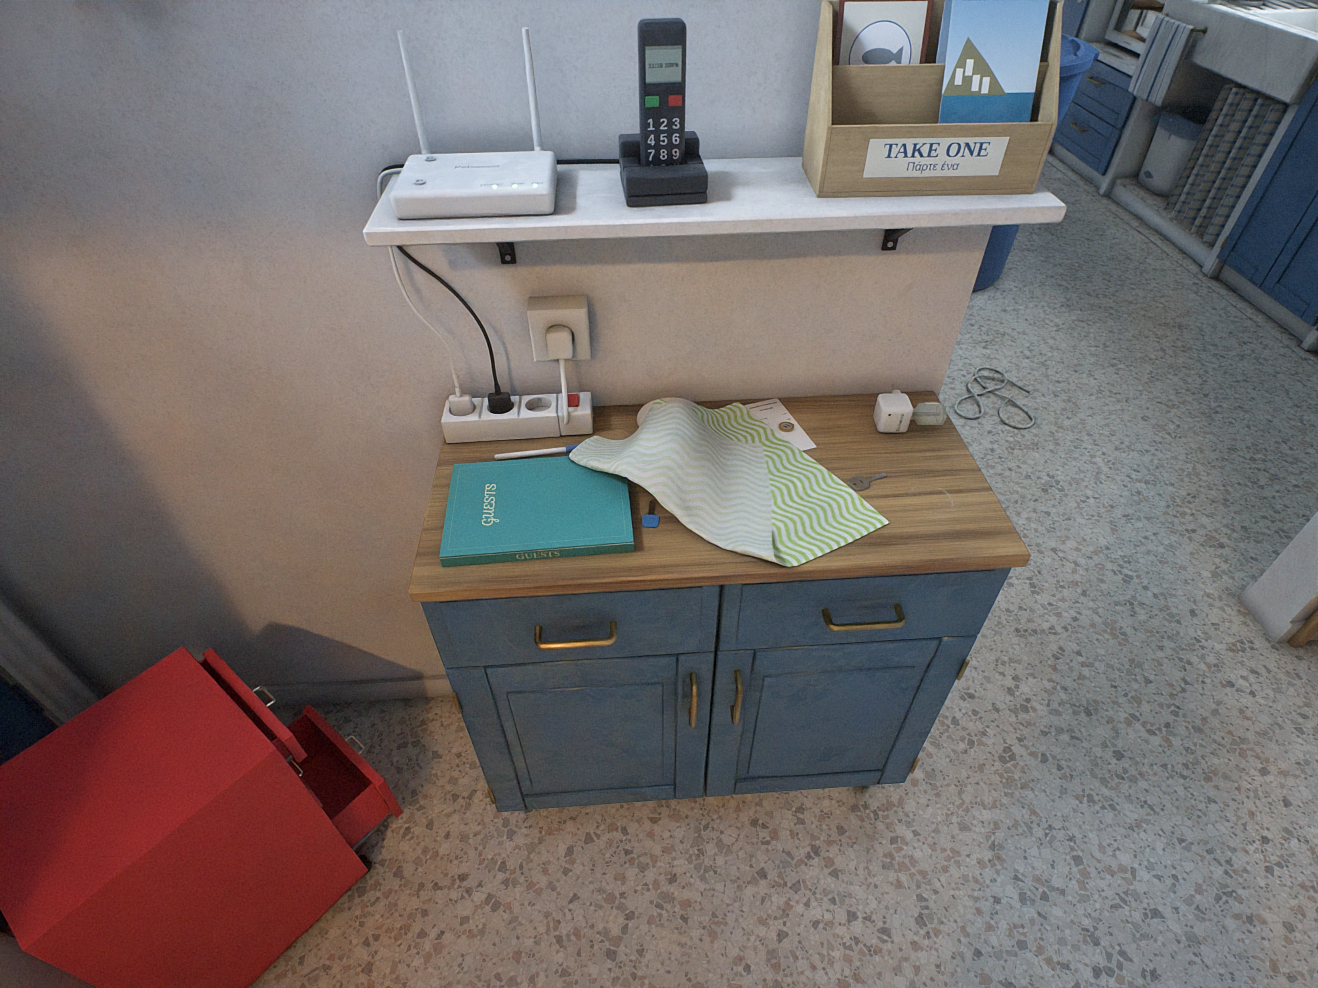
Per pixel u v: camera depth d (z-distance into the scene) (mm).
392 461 1203
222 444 1155
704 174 781
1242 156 2947
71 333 1007
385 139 866
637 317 1052
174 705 1093
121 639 1468
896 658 1096
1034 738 1592
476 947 1305
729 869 1399
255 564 1347
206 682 1121
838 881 1382
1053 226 3520
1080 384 2562
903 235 995
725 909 1348
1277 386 2548
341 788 1439
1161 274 3157
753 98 864
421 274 984
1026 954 1293
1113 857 1412
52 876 918
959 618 1033
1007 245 2955
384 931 1324
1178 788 1510
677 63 733
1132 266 3213
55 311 984
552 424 1075
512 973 1275
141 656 1510
